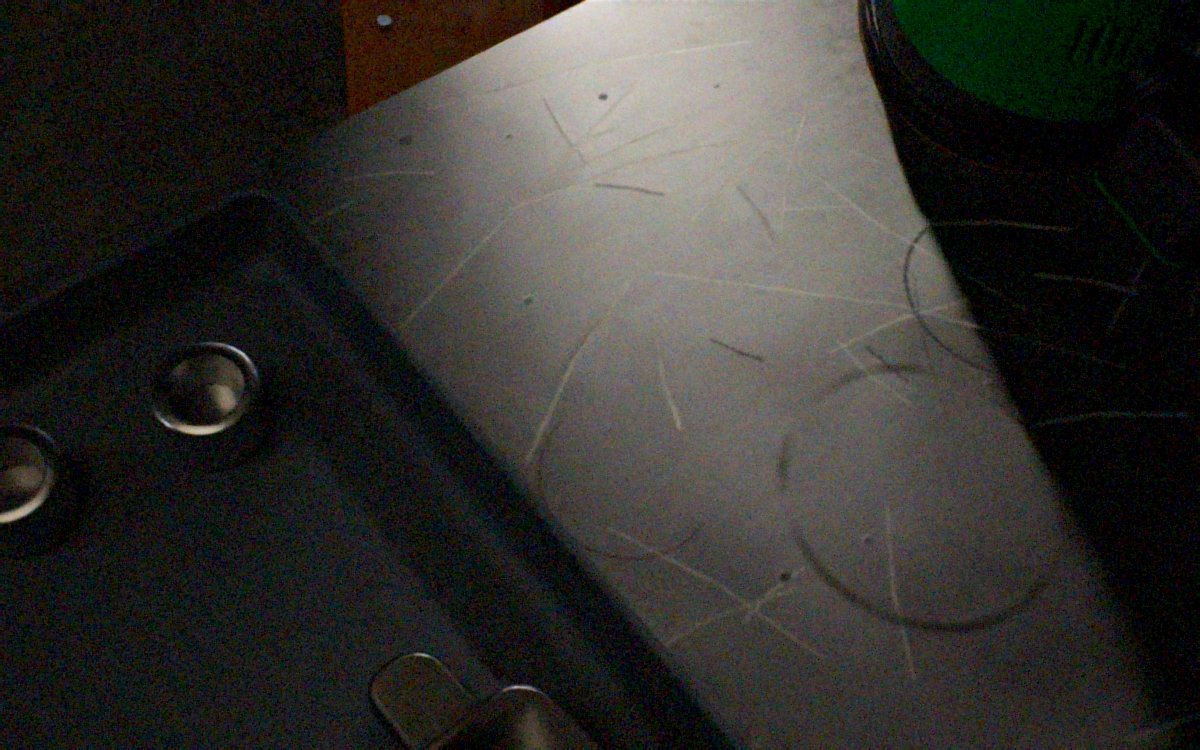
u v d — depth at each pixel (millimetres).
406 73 1632
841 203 462
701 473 405
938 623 388
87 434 389
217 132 1578
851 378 427
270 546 377
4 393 392
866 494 407
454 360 417
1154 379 437
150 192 1527
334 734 353
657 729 359
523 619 373
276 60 1641
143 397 397
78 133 1559
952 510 407
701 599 385
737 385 422
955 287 448
